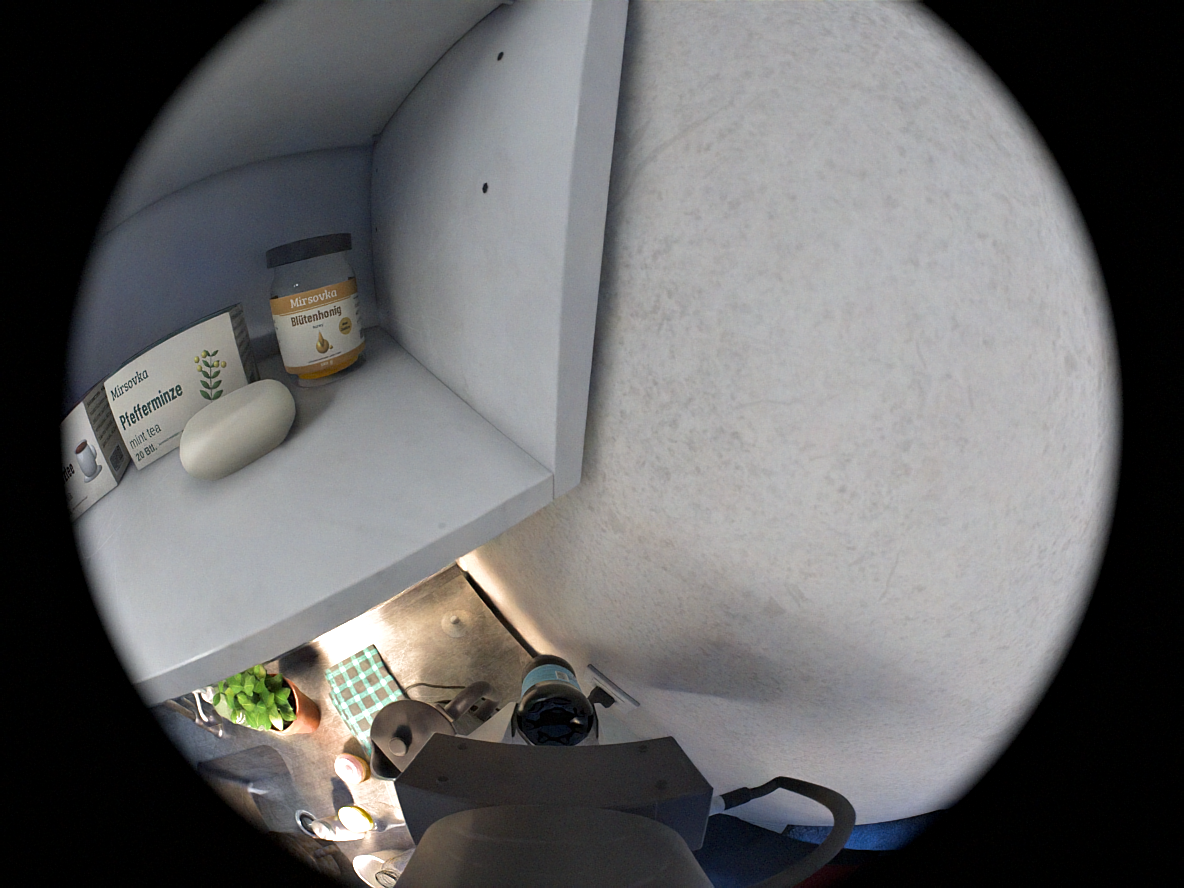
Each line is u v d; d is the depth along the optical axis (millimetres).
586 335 109
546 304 98
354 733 254
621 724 147
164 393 70
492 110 80
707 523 130
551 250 88
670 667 196
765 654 126
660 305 111
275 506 85
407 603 520
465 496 112
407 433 142
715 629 148
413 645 453
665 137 81
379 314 296
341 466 114
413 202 151
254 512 79
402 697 348
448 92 93
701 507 130
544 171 78
